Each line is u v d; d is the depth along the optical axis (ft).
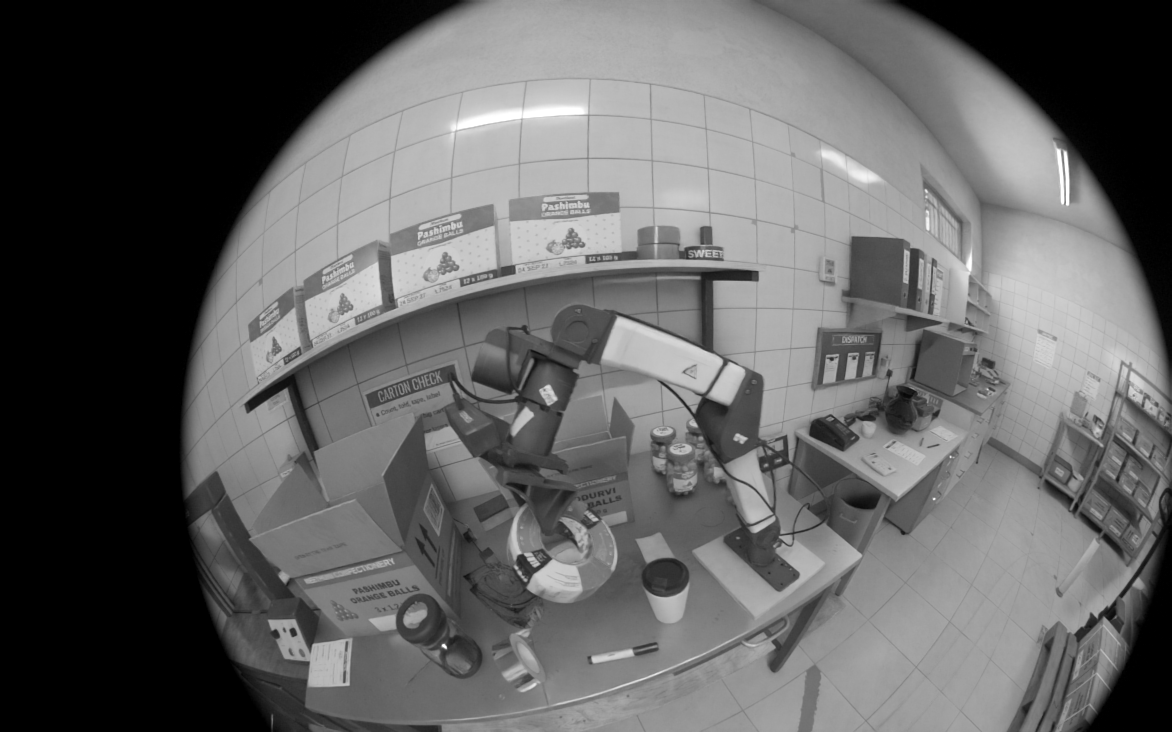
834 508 5.141
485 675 1.333
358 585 1.138
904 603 4.151
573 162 1.919
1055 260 3.286
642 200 2.392
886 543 5.498
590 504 2.422
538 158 1.757
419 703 0.988
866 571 4.971
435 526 1.866
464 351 2.345
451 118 1.060
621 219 2.418
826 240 3.465
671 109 1.888
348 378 1.764
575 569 1.156
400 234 1.101
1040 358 5.585
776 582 1.963
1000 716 1.437
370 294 1.171
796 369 4.274
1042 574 3.271
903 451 4.127
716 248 2.241
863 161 2.984
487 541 2.402
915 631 3.596
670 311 3.106
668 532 2.564
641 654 1.579
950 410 5.155
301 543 0.754
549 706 1.244
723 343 3.559
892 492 3.309
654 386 3.428
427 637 1.037
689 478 2.861
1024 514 5.110
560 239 1.684
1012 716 1.263
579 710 2.630
